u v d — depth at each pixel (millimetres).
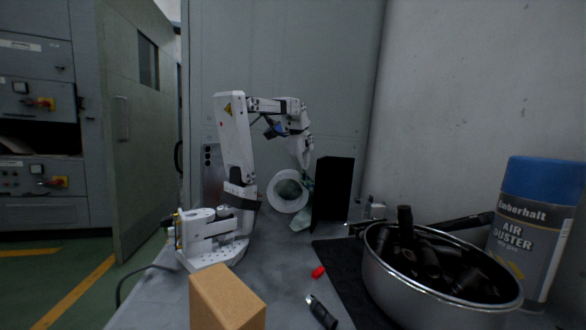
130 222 1410
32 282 1149
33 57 1314
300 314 210
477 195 346
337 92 613
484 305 157
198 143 534
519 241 233
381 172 600
